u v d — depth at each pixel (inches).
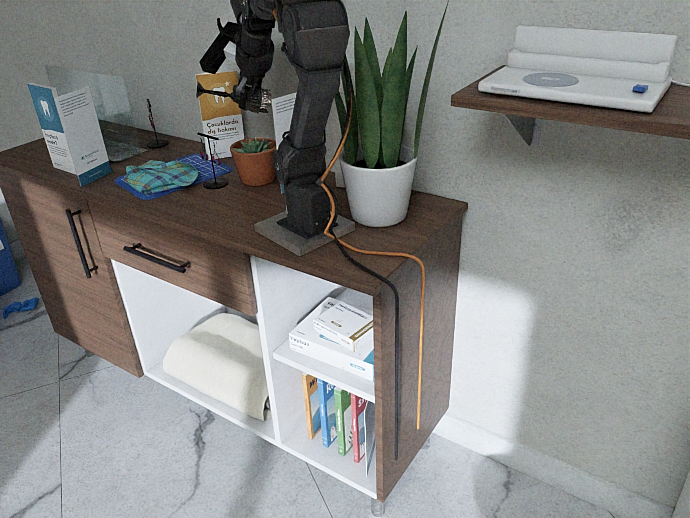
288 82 53.66
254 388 58.62
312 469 60.28
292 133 38.39
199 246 47.70
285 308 50.99
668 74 36.51
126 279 60.39
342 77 42.09
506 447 58.59
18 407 69.68
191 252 48.74
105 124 70.04
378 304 40.23
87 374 74.23
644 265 42.84
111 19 63.37
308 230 42.61
